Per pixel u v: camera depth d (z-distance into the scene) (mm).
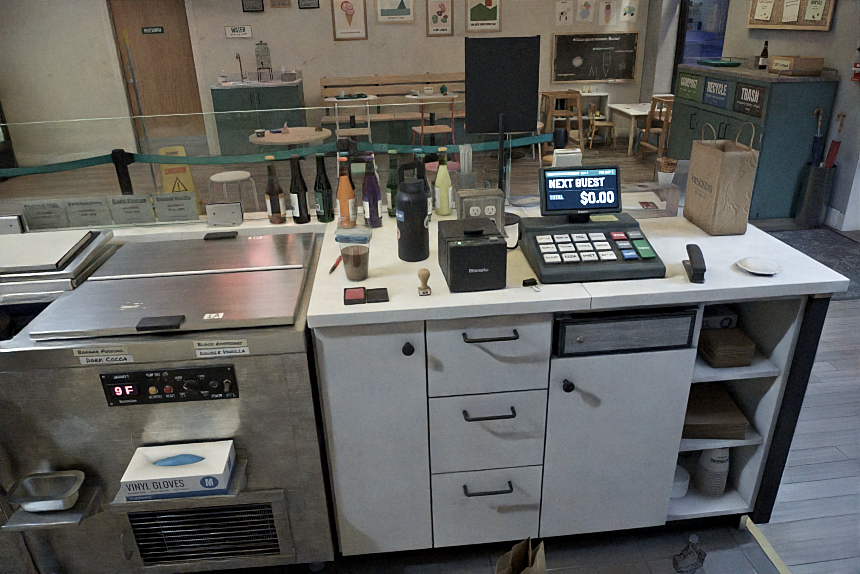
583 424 1638
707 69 5210
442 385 1546
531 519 1763
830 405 2518
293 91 6965
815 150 4503
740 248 1725
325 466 1682
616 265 1540
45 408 1451
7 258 1714
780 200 4753
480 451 1643
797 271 1562
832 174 4417
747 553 1840
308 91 7513
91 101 7322
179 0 7032
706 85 5255
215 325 1433
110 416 1476
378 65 7463
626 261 1552
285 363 1459
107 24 6991
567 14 7411
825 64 4539
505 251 1467
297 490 1620
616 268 1529
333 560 1735
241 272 1704
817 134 4557
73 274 1682
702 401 1851
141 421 1490
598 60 7644
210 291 1588
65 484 1503
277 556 1692
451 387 1551
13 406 1441
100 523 1608
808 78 4366
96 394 1448
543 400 1593
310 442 1560
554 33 7457
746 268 1556
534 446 1653
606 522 1796
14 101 7236
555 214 1677
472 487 1693
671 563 1819
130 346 1402
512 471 1682
